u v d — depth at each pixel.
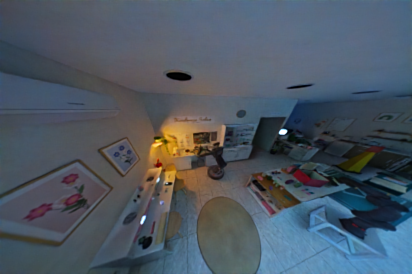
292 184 1.541
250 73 0.807
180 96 1.907
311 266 1.045
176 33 0.385
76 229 0.606
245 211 1.606
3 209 0.381
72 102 0.524
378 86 1.237
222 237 1.278
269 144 3.716
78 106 0.551
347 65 0.657
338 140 3.458
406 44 0.446
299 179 1.597
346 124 3.466
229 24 0.344
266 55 0.539
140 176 1.405
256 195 1.801
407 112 2.492
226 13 0.305
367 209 1.643
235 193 1.954
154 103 1.869
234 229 1.364
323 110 4.009
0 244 0.372
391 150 2.575
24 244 0.423
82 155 0.690
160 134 2.284
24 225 0.423
